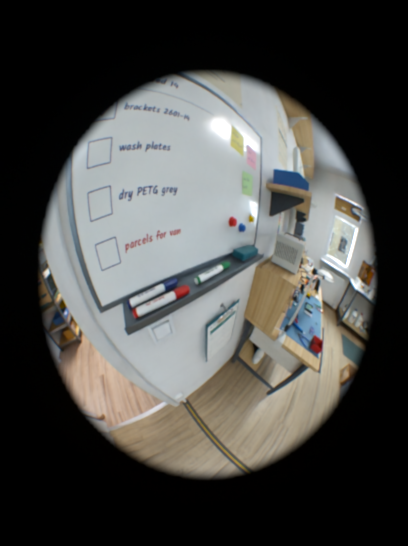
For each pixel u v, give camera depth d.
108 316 0.184
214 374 1.019
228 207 0.312
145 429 0.464
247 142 0.251
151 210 0.182
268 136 0.314
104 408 0.435
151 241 0.205
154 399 0.749
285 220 0.876
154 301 0.189
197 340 0.480
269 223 0.592
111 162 0.093
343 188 0.782
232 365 1.144
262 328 0.683
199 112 0.131
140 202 0.161
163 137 0.127
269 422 0.537
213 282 0.257
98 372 0.720
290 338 0.578
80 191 0.074
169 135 0.131
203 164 0.207
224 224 0.327
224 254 0.377
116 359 0.207
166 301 0.201
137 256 0.194
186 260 0.282
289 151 0.549
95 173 0.081
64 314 0.679
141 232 0.184
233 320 0.608
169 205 0.202
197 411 0.721
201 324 0.452
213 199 0.267
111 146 0.078
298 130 0.443
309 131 0.357
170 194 0.193
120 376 0.822
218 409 0.741
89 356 0.810
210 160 0.213
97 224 0.118
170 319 0.312
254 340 0.864
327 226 1.418
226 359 1.069
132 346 0.253
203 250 0.309
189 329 0.409
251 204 0.386
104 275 0.153
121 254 0.169
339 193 0.913
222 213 0.306
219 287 0.442
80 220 0.091
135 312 0.166
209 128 0.166
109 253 0.151
